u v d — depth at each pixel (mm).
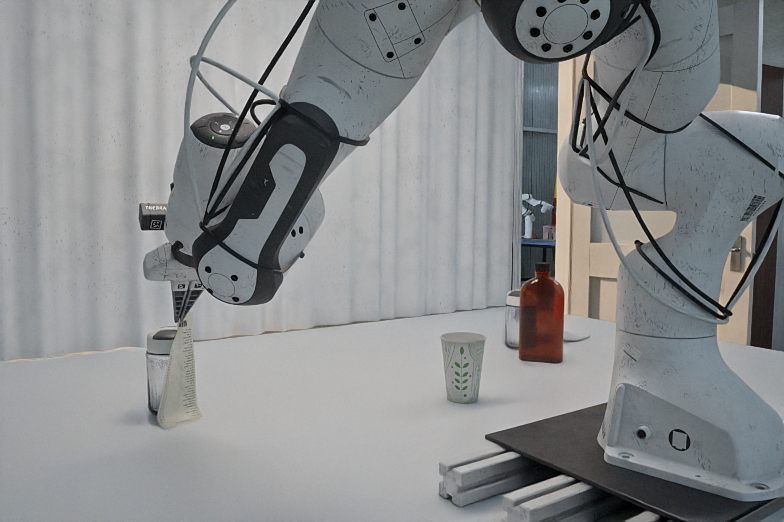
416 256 1920
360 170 1820
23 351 1369
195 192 609
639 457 682
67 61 1377
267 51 1640
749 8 2525
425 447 866
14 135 1331
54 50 1353
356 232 1829
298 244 692
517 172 2099
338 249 1787
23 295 1360
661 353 682
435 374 1253
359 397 1099
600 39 460
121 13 1432
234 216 606
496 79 2083
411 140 1895
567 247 3356
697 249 663
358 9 492
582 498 638
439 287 1996
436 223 1976
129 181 1466
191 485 742
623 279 718
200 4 1527
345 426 951
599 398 1088
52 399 1075
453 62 1956
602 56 567
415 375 1246
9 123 1324
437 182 1967
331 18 511
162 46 1484
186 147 579
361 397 1099
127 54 1443
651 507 588
